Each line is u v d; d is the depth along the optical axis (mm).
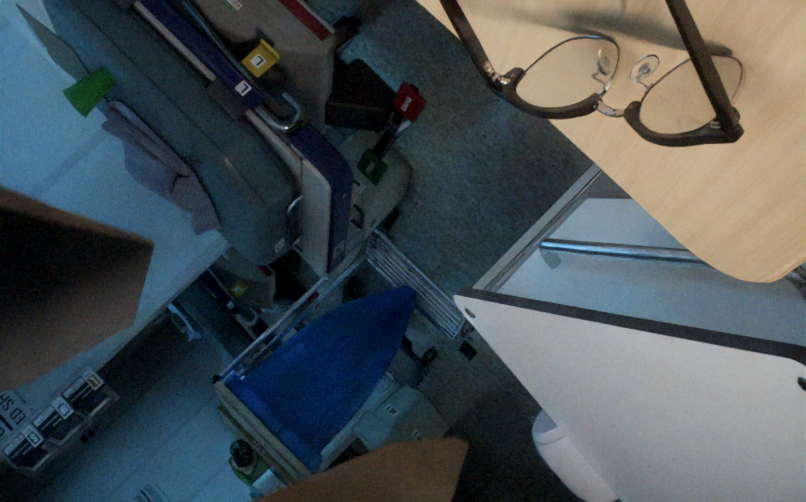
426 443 102
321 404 4068
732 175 504
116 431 7682
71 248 113
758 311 682
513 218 3470
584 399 907
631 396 816
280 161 2633
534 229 1102
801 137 443
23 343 114
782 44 412
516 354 959
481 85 2968
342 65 3076
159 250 3975
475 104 3082
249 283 5665
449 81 3102
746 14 416
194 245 3989
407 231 4396
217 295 5448
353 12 3255
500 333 950
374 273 5263
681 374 714
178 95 2603
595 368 832
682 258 746
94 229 116
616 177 593
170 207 4025
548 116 491
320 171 2506
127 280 124
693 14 442
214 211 2906
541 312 833
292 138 2516
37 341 115
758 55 428
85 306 119
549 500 6009
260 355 4390
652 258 779
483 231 3754
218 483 6842
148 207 4019
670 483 895
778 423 652
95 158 4058
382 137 3072
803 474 677
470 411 5854
